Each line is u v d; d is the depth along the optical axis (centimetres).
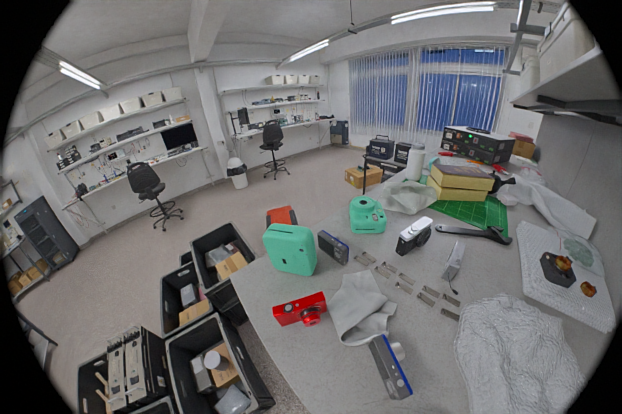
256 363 86.5
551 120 72.3
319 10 209.2
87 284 120.7
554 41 16.7
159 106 214.1
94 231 200.8
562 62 16.5
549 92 31.7
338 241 38.2
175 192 301.5
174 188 297.6
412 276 34.0
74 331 68.0
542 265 22.9
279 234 32.0
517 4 50.0
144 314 106.7
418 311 27.2
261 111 355.9
